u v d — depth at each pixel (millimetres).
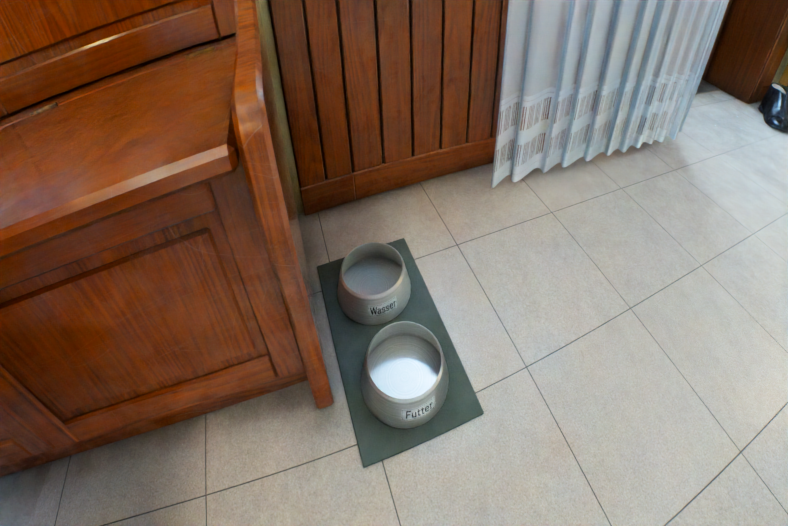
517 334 730
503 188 1059
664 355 657
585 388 635
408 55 869
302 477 573
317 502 546
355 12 770
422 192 1063
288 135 898
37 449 506
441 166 1088
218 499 547
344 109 895
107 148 368
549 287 803
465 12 849
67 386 464
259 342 563
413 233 950
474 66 943
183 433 623
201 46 638
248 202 421
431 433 607
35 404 455
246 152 333
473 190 1058
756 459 497
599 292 781
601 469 536
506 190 1052
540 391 643
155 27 595
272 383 664
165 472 574
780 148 1208
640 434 562
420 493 548
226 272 472
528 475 548
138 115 426
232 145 339
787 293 720
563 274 825
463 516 519
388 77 885
